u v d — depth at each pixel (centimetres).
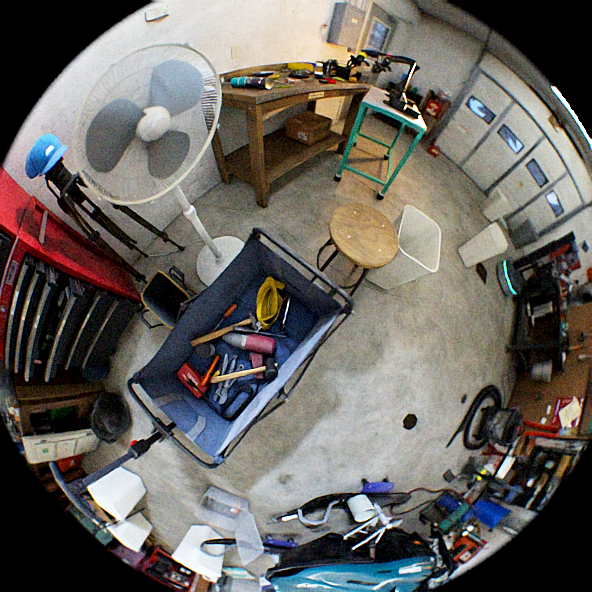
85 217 51.9
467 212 177.6
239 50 41.5
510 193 161.4
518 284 128.8
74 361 45.5
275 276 89.9
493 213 171.5
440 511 55.6
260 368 77.1
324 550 29.4
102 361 71.3
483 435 85.9
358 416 102.2
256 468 84.7
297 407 101.0
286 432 95.4
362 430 99.4
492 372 119.4
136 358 94.2
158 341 100.6
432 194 171.5
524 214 156.7
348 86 72.0
